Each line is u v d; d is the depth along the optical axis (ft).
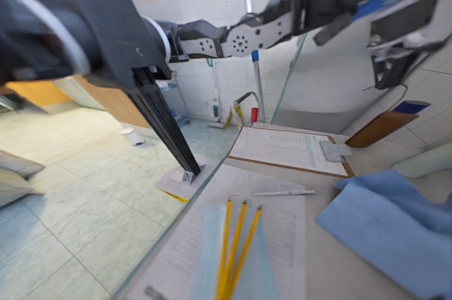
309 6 0.608
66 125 7.550
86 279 2.234
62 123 7.811
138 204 3.337
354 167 1.014
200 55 0.988
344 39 1.720
